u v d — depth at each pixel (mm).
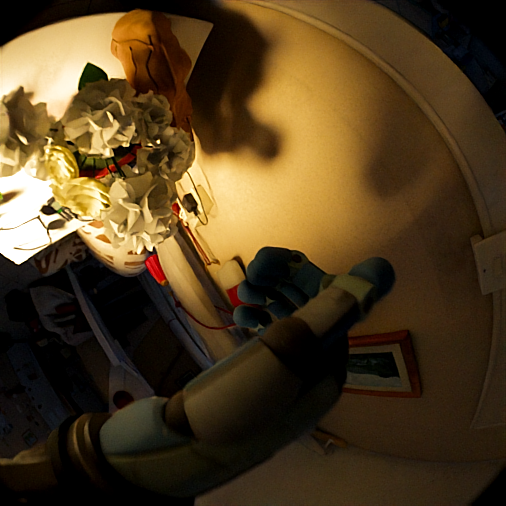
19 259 294
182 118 287
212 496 641
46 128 62
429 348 242
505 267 77
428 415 255
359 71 140
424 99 93
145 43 92
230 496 621
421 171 165
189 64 162
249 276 98
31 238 298
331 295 55
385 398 378
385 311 308
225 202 525
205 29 145
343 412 578
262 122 312
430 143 133
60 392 2197
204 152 482
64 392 2174
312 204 336
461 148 92
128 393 1602
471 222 128
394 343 296
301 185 333
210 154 469
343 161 251
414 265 232
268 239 471
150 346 2621
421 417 277
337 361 55
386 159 198
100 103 90
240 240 559
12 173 52
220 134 405
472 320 155
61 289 1493
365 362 381
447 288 191
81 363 3875
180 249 756
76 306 1653
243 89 289
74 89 122
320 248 370
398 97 128
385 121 166
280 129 297
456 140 92
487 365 116
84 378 3746
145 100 143
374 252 284
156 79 151
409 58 67
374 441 495
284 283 98
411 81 91
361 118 189
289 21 127
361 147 217
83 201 139
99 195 151
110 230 153
